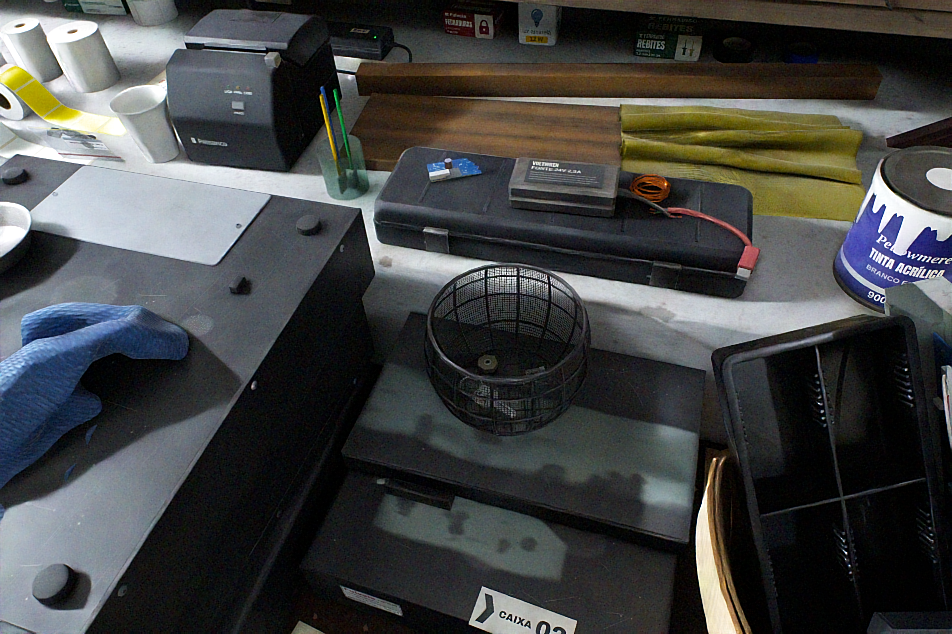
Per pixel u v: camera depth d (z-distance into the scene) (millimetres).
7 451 446
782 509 471
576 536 619
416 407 686
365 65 980
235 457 503
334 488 712
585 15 1101
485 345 727
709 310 669
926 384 490
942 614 437
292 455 621
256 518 583
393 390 702
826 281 688
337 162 792
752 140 799
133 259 601
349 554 618
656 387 689
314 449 661
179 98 820
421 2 1173
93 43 998
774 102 920
